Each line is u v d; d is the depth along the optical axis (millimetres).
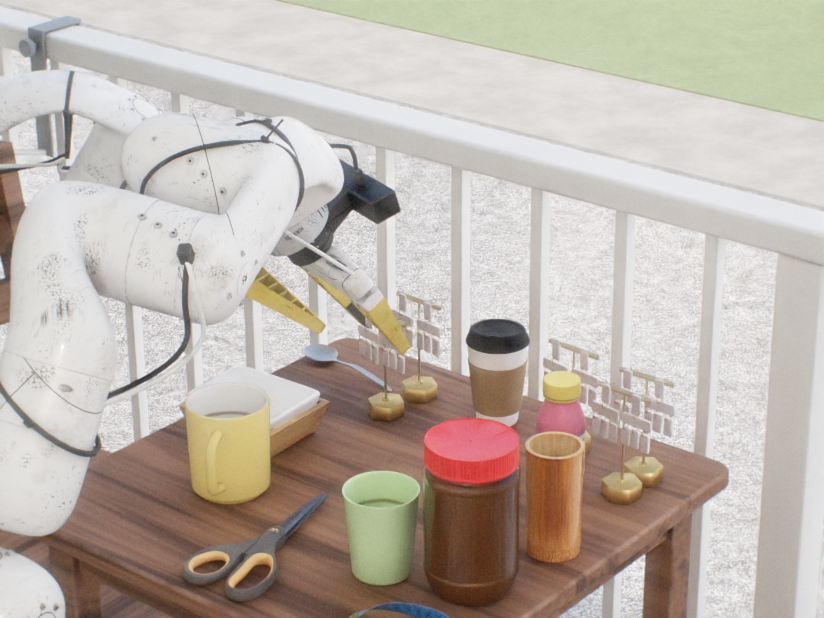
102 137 2118
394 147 2341
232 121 2023
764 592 2213
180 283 1582
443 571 1865
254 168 1655
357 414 2230
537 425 2057
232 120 2025
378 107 2382
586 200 2192
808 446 2119
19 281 1561
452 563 1856
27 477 1536
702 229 2109
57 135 2744
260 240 1633
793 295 2068
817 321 2062
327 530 2005
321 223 2063
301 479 2099
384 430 2195
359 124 2364
